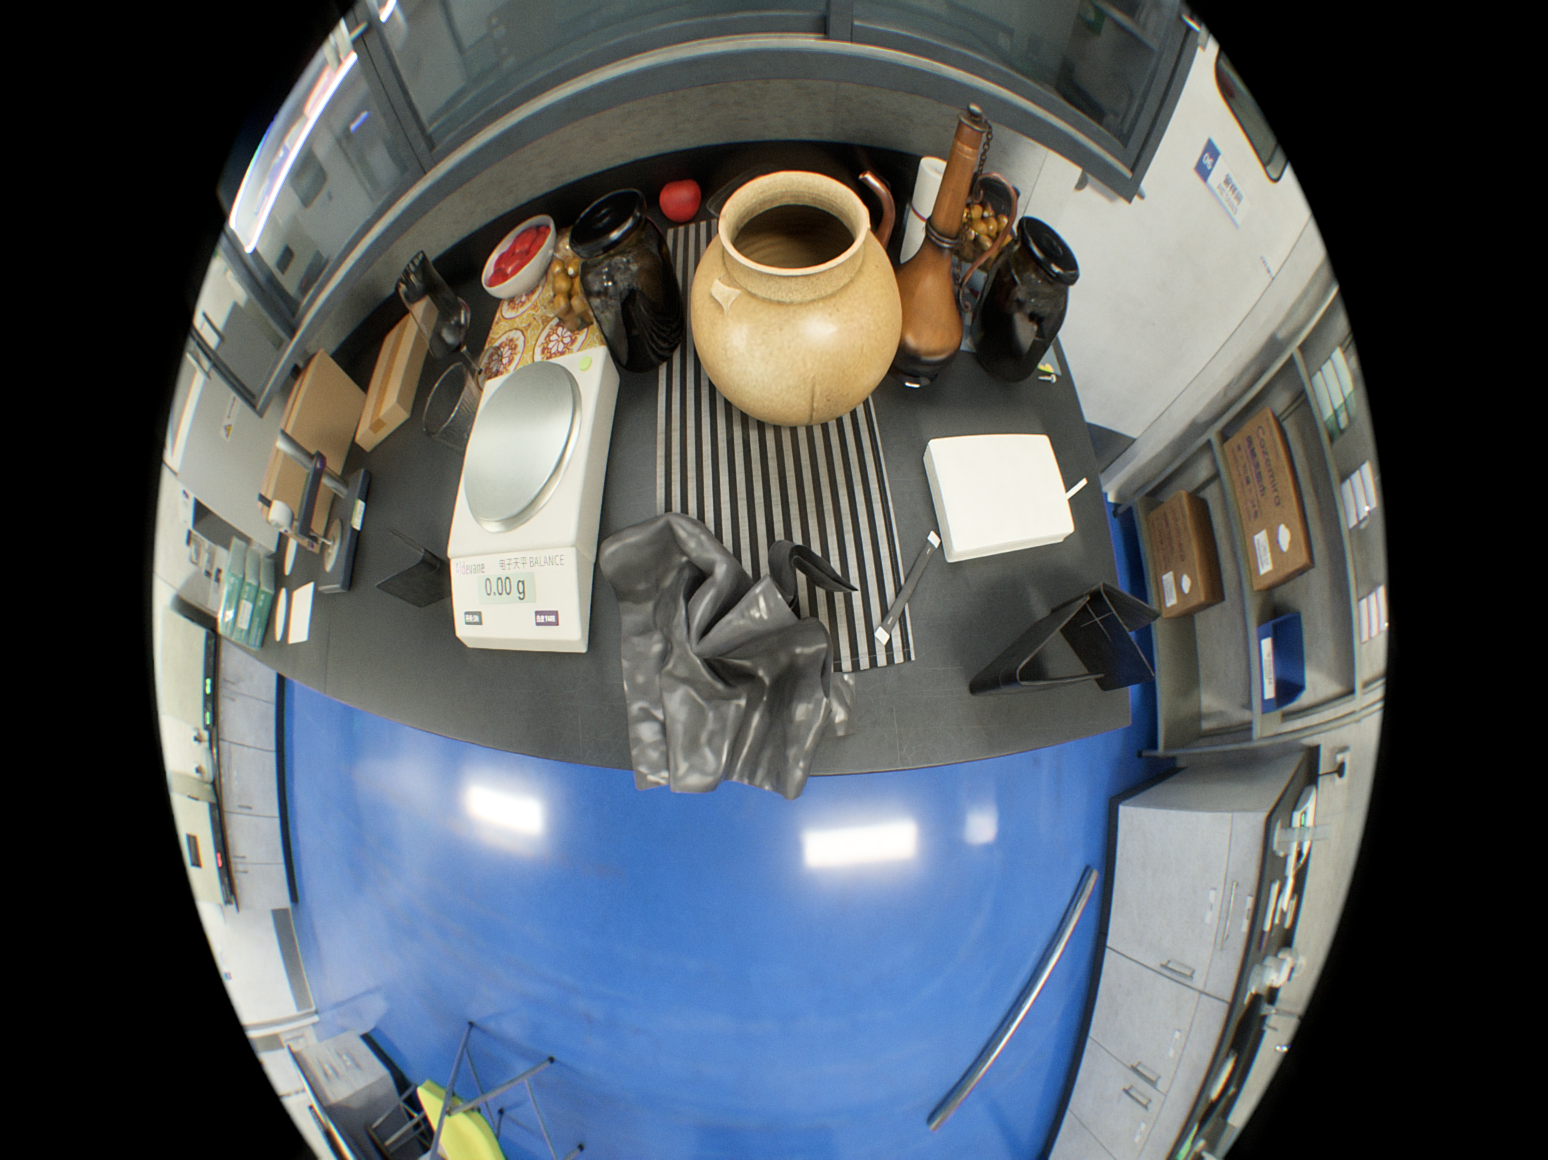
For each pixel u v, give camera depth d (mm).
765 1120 912
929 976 1011
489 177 400
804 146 460
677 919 1079
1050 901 1025
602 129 405
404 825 1115
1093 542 386
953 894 1064
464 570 345
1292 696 357
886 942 1046
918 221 389
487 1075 889
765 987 1030
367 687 376
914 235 409
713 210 502
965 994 985
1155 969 572
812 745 308
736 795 1152
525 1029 968
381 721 1203
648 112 399
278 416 384
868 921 1063
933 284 324
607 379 390
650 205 515
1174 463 877
